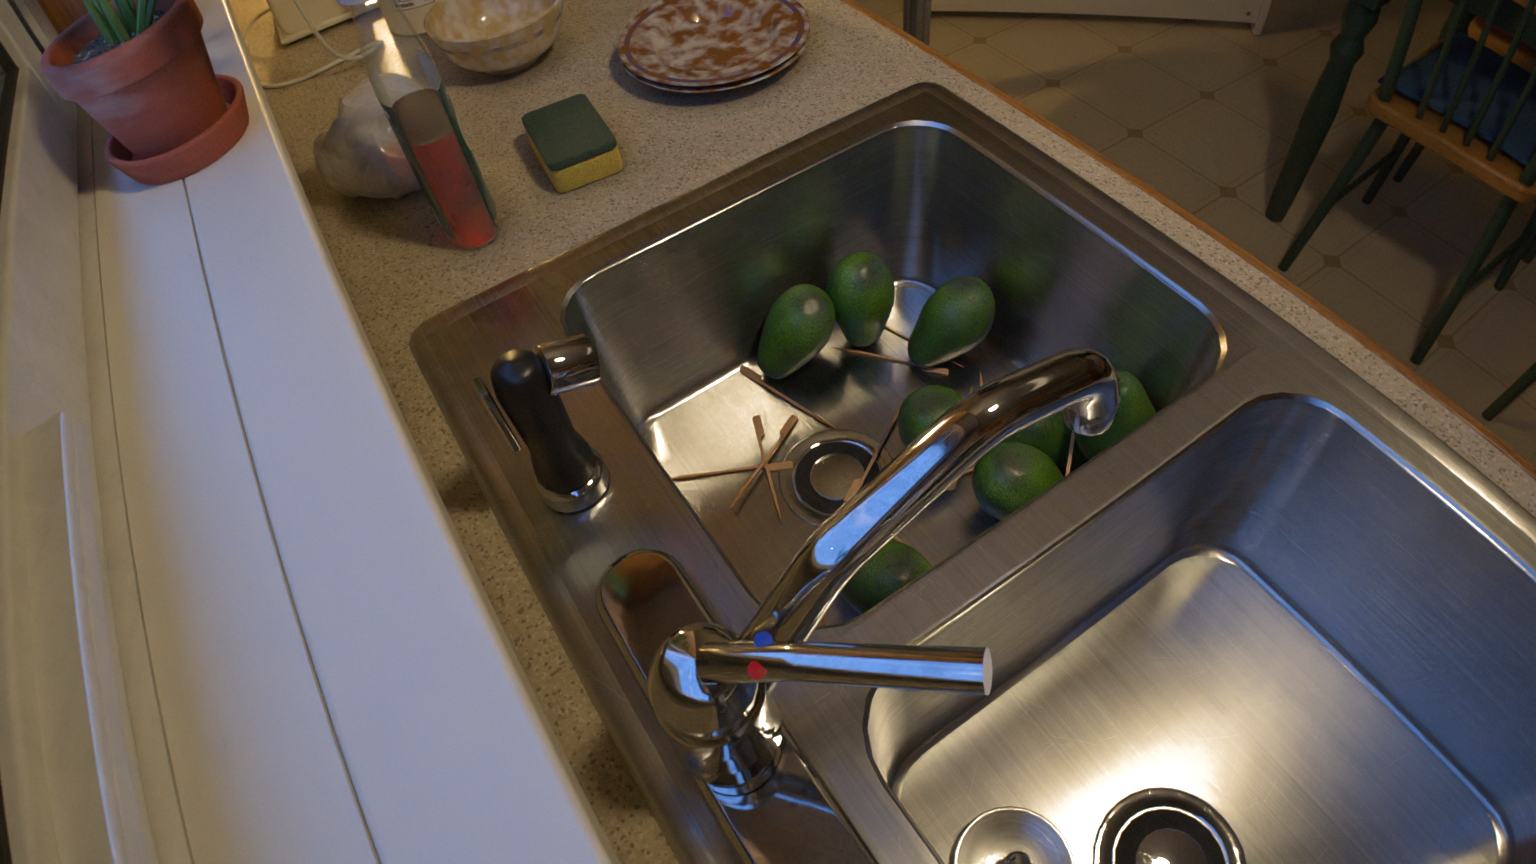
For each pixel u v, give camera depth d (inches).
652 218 27.37
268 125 18.63
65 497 10.12
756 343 32.55
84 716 8.28
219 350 14.23
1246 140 82.47
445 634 10.64
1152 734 23.25
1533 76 45.95
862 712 17.43
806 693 17.77
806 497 28.96
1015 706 24.15
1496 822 20.40
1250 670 23.96
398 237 28.37
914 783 23.18
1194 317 23.42
